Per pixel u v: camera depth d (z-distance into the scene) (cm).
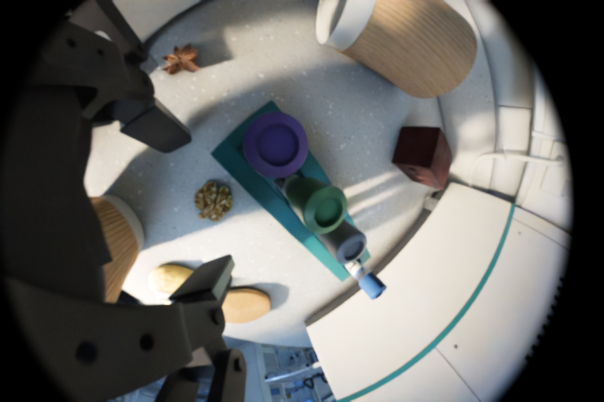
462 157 14.9
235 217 12.3
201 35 6.0
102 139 6.4
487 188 11.9
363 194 15.1
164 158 9.0
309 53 8.5
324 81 9.7
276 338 24.4
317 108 10.5
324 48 8.4
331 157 12.5
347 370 11.7
